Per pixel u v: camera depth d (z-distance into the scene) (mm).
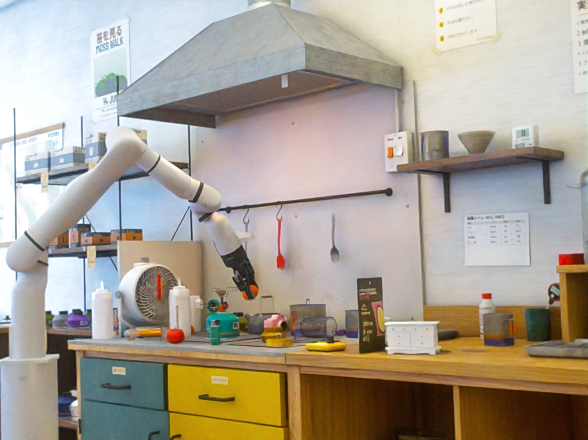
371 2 2815
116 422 2731
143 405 2636
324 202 2919
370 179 2784
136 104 2921
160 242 3208
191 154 3433
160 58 3588
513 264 2431
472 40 2544
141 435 2639
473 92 2539
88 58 3963
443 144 2491
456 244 2567
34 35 4305
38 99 4263
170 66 2893
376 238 2761
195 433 2463
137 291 2902
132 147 2348
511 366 1767
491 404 1990
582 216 2087
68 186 2378
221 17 3327
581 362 1769
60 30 4137
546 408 2176
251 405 2306
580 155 2305
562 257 2193
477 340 2375
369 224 2782
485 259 2493
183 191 2496
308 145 2977
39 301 2403
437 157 2484
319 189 2937
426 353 2066
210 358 2414
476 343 2287
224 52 2692
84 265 3880
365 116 2805
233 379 2358
